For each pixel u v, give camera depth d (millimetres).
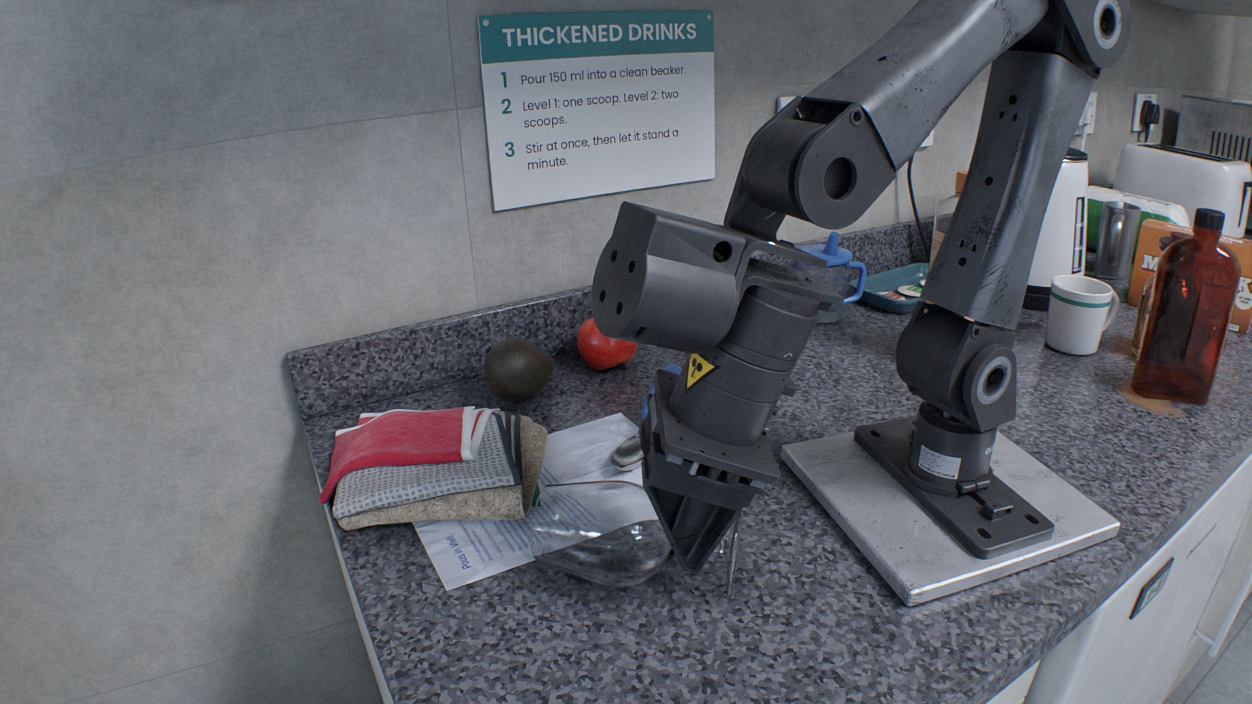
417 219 763
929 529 518
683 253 368
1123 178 1269
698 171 909
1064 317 805
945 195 1173
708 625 465
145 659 762
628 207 383
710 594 492
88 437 660
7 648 670
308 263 722
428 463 597
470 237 799
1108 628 544
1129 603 555
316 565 838
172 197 634
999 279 469
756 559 524
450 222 782
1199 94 1609
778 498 593
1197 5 1285
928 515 534
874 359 834
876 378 788
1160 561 568
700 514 471
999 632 433
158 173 621
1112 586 475
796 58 931
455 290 812
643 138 855
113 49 563
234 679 830
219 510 756
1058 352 826
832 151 376
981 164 480
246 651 826
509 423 671
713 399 422
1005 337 497
